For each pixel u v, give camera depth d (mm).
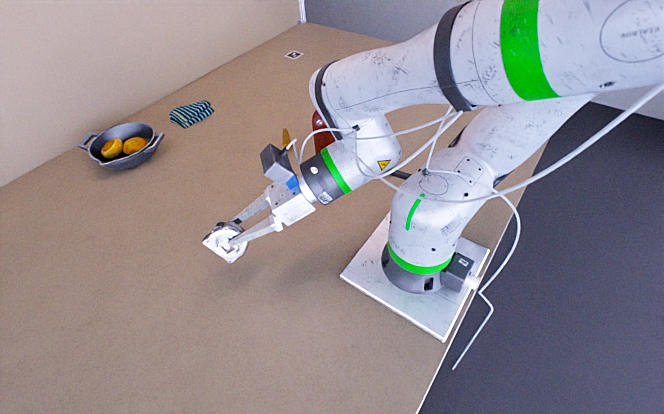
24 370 673
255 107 1269
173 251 847
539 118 535
